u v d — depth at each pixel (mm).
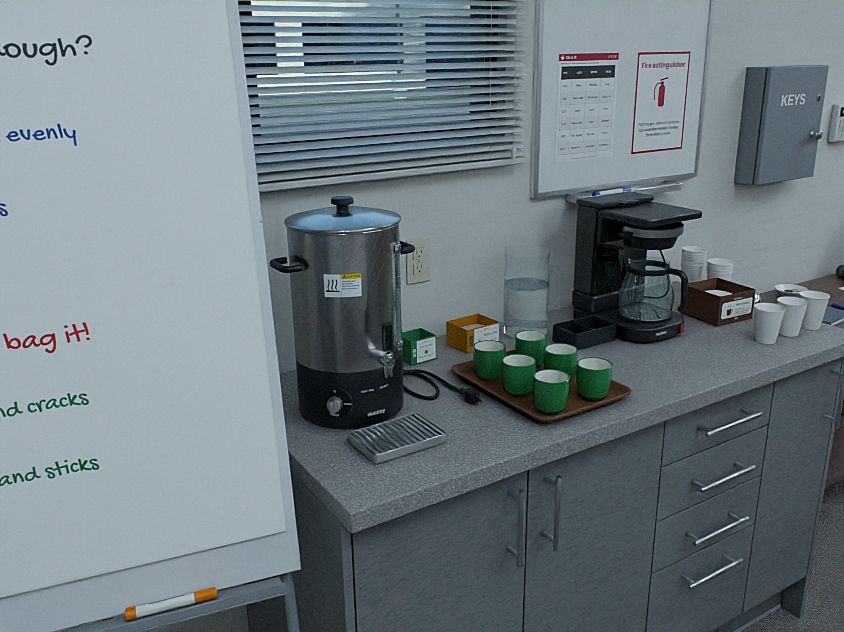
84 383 1194
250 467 1306
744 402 1897
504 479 1521
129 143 1177
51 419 1183
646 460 1748
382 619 1446
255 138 1664
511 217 2126
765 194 2699
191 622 1921
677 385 1759
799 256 2906
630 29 2161
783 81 2450
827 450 2181
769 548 2150
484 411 1646
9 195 1126
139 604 1274
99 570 1236
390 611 1451
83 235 1169
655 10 2192
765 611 2370
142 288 1209
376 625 1441
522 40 1946
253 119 1650
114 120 1165
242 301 1268
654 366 1865
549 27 2013
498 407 1663
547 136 2103
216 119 1219
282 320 1839
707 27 2319
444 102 1874
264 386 1298
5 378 1153
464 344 1959
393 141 1828
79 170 1156
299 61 1657
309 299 1502
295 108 1688
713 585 2043
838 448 2939
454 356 1942
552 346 1791
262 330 1286
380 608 1436
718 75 2416
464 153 1989
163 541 1267
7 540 1181
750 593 2159
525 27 1988
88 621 1247
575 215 2250
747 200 2654
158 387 1235
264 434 1308
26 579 1197
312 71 1680
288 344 1864
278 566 1354
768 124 2466
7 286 1139
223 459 1287
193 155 1213
